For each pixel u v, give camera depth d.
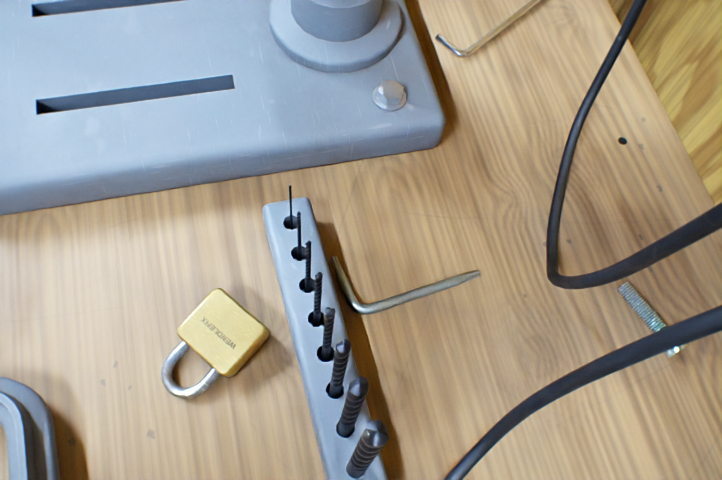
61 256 0.389
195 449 0.348
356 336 0.382
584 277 0.305
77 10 0.440
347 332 0.382
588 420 0.370
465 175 0.436
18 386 0.336
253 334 0.357
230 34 0.428
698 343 0.396
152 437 0.349
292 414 0.360
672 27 0.585
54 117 0.391
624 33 0.398
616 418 0.372
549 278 0.364
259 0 0.443
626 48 0.495
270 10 0.429
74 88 0.401
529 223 0.423
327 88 0.415
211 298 0.364
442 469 0.353
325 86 0.416
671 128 0.466
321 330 0.359
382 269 0.401
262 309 0.385
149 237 0.399
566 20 0.503
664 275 0.414
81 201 0.398
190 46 0.422
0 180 0.371
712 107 0.555
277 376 0.368
